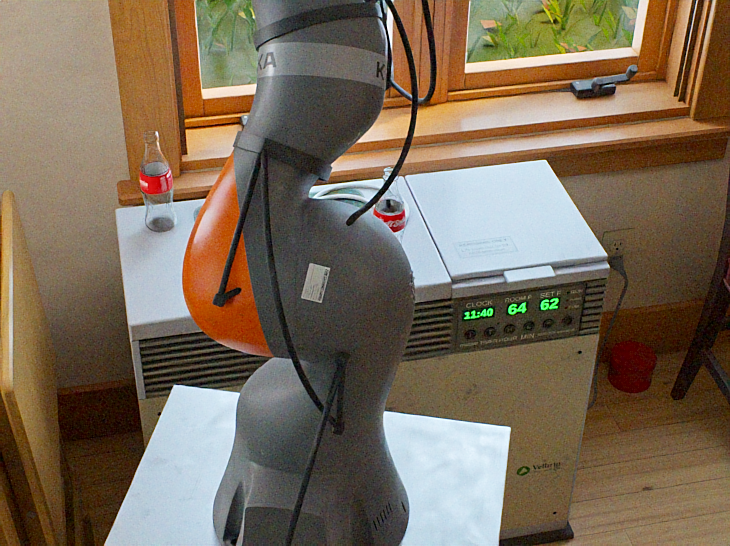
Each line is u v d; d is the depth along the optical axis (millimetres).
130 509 1512
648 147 2421
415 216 2050
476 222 2039
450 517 1509
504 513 2280
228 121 2319
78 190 2206
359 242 1232
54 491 1844
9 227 1880
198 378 1916
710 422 2614
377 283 1228
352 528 1420
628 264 2614
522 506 2280
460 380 2046
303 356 1266
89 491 2433
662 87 2464
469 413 2099
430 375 2023
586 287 1990
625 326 2703
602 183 2471
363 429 1345
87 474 2469
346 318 1226
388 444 1607
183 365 1896
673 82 2450
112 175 2203
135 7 2006
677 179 2509
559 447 2204
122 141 2167
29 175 2165
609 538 2356
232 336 1253
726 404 2658
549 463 2224
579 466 2505
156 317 1830
